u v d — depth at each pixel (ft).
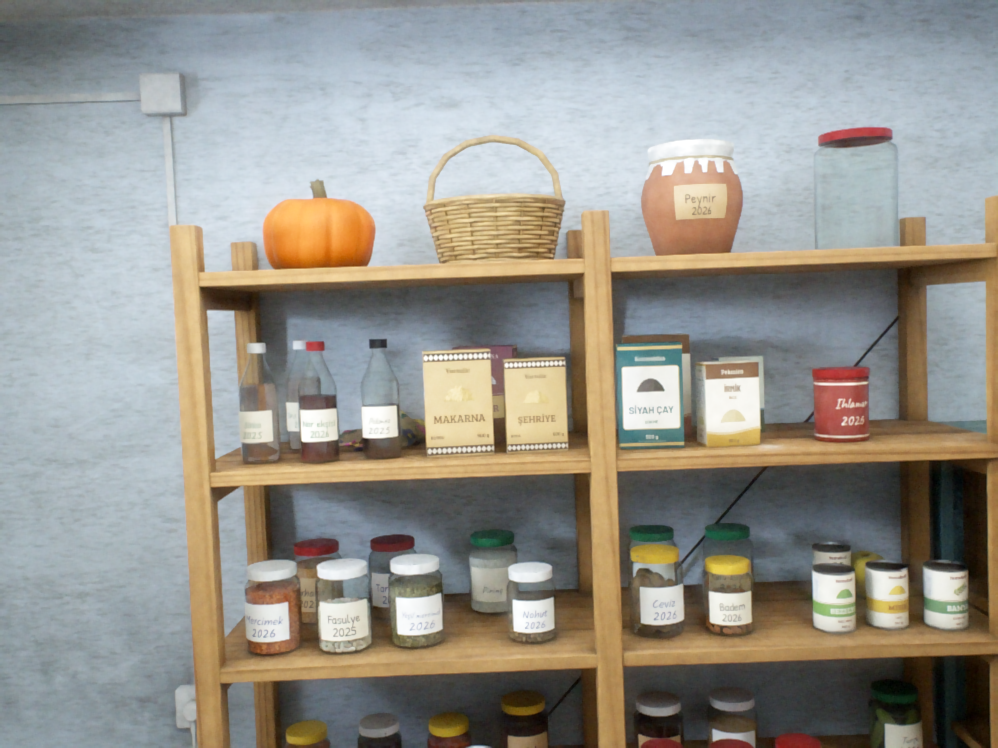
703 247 5.878
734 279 6.878
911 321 6.723
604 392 5.499
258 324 6.760
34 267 6.833
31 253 6.827
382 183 6.826
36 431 6.903
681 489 6.967
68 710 7.025
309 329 6.880
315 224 5.736
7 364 6.873
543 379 5.841
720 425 5.811
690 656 5.602
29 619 6.984
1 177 6.795
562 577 7.000
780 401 6.934
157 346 6.875
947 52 6.803
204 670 5.573
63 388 6.887
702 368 5.825
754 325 6.899
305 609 6.329
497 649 5.743
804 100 6.812
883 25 6.788
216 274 5.452
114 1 6.421
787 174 6.840
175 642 7.000
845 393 5.785
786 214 6.855
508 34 6.767
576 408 6.739
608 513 5.540
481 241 5.737
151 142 6.793
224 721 5.641
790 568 7.011
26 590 6.971
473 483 6.954
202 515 5.521
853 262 5.481
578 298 6.542
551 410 5.855
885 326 6.910
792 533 6.995
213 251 6.843
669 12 6.768
